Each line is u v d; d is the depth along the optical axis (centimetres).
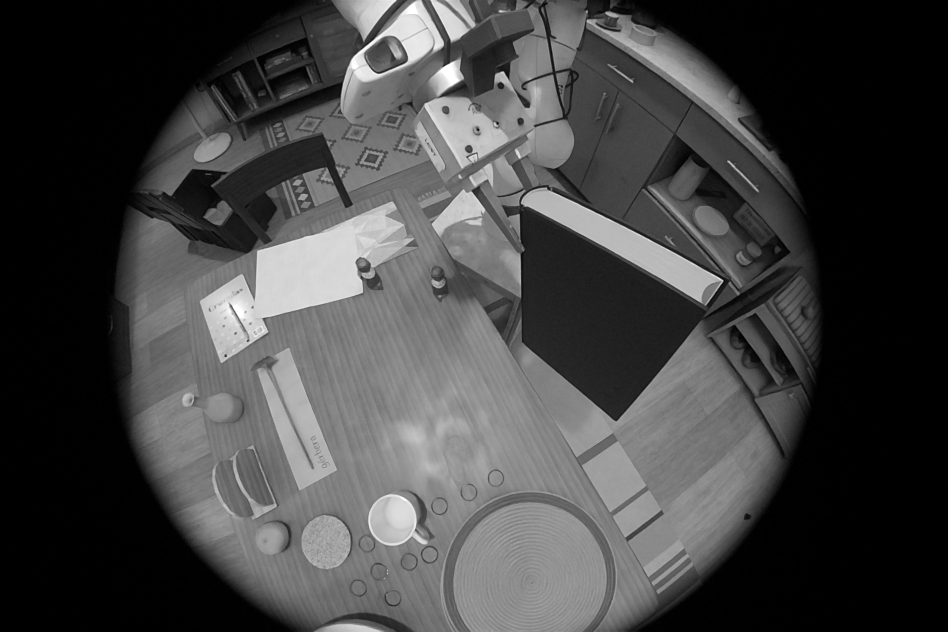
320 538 54.2
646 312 21.8
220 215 182.2
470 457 61.1
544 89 59.8
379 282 74.8
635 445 129.6
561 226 23.5
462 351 69.6
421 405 65.2
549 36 50.1
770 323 112.0
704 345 146.6
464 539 54.6
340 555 53.1
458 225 101.3
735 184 95.1
